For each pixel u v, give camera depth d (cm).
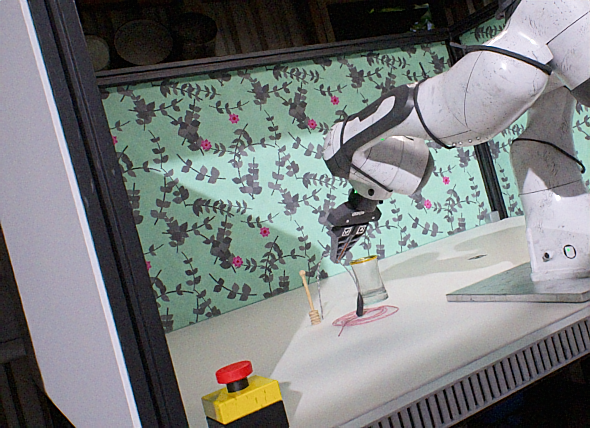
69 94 64.4
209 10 298.1
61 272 81.7
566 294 98.2
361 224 129.6
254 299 200.0
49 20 64.5
